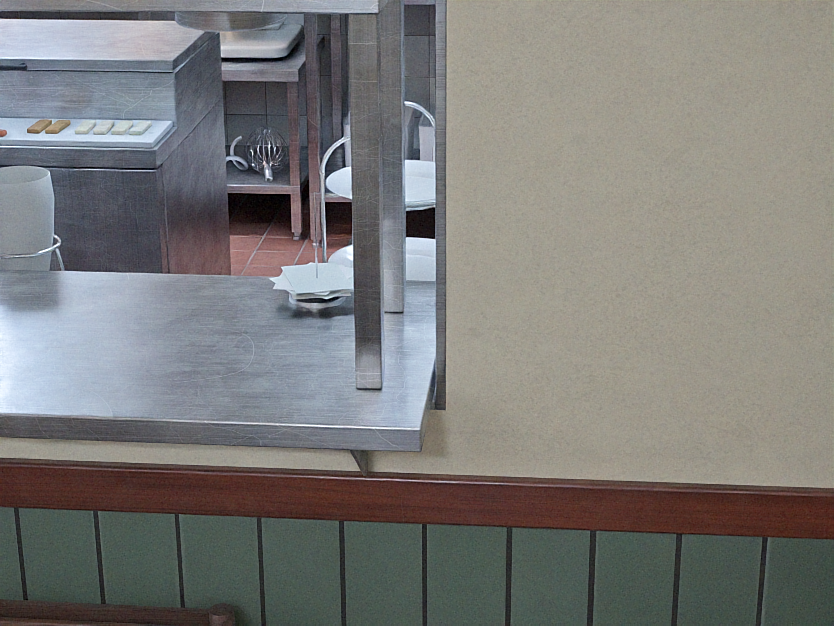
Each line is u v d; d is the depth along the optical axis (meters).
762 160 1.715
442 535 1.906
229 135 6.243
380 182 1.725
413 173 2.282
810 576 1.881
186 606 1.972
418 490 1.868
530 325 1.804
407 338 1.943
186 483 1.892
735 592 1.898
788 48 1.672
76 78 3.726
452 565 1.919
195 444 1.893
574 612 1.927
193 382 1.821
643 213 1.747
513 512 1.866
